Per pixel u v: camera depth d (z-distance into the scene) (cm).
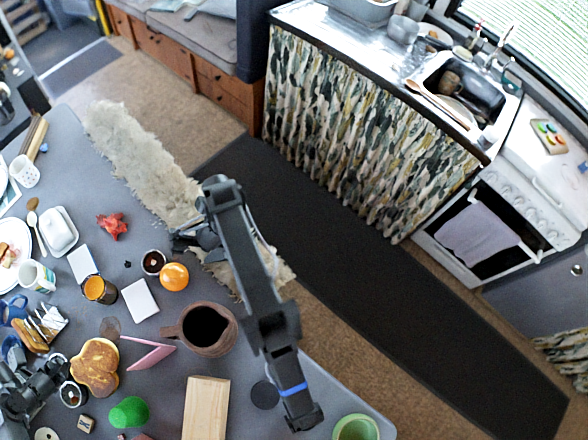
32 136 85.3
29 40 225.4
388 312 156.2
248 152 187.9
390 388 139.5
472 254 133.6
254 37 124.8
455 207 131.6
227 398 64.8
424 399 138.1
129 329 70.4
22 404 34.7
